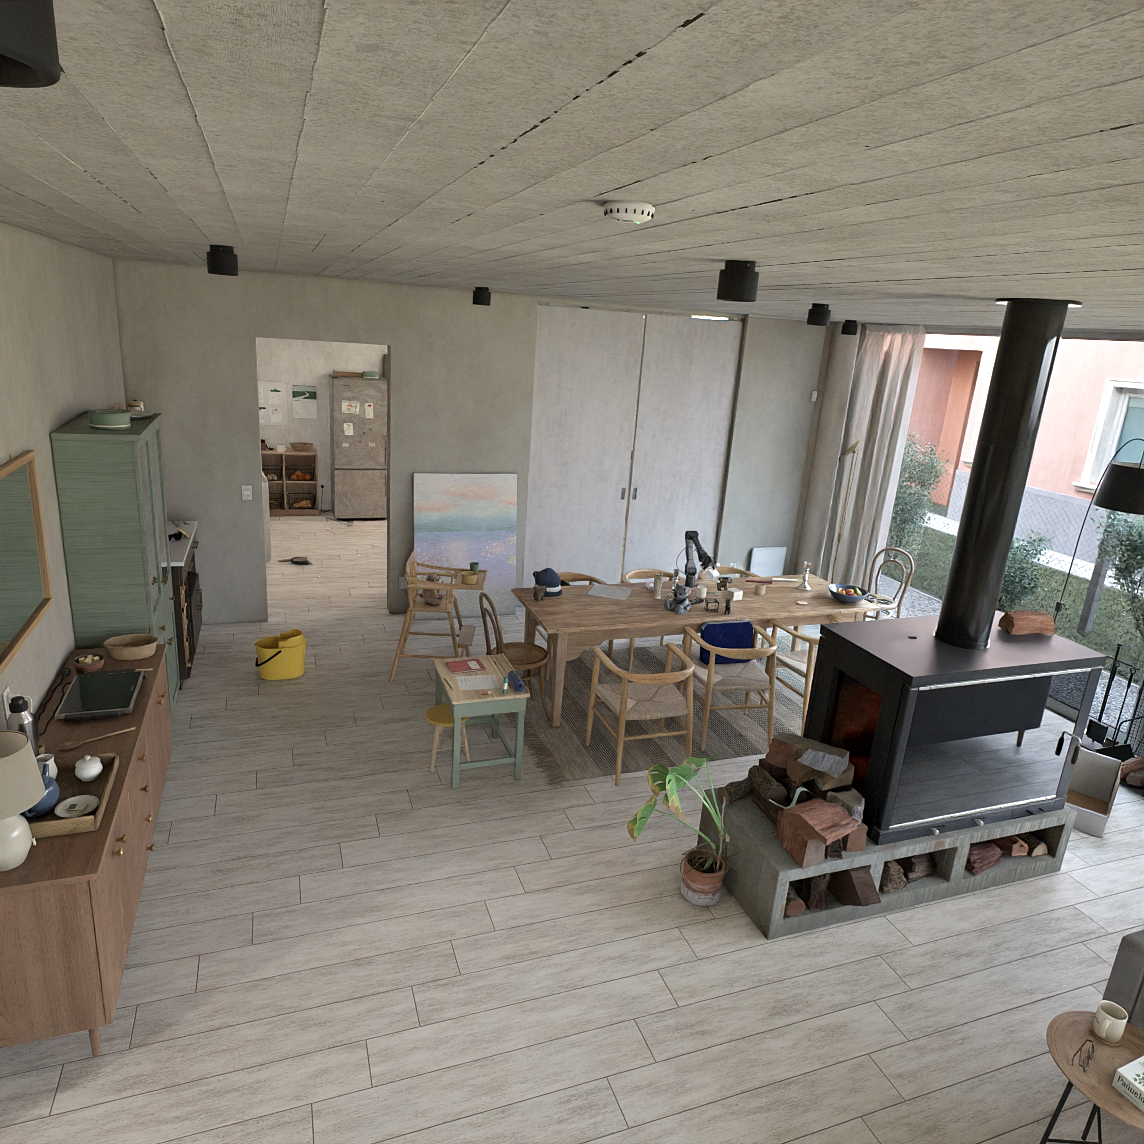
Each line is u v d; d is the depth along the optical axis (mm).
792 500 8485
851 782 3902
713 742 5380
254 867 3868
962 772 3845
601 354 7340
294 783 4578
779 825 3756
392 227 2492
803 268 2848
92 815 2803
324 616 7126
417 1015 3114
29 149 1596
